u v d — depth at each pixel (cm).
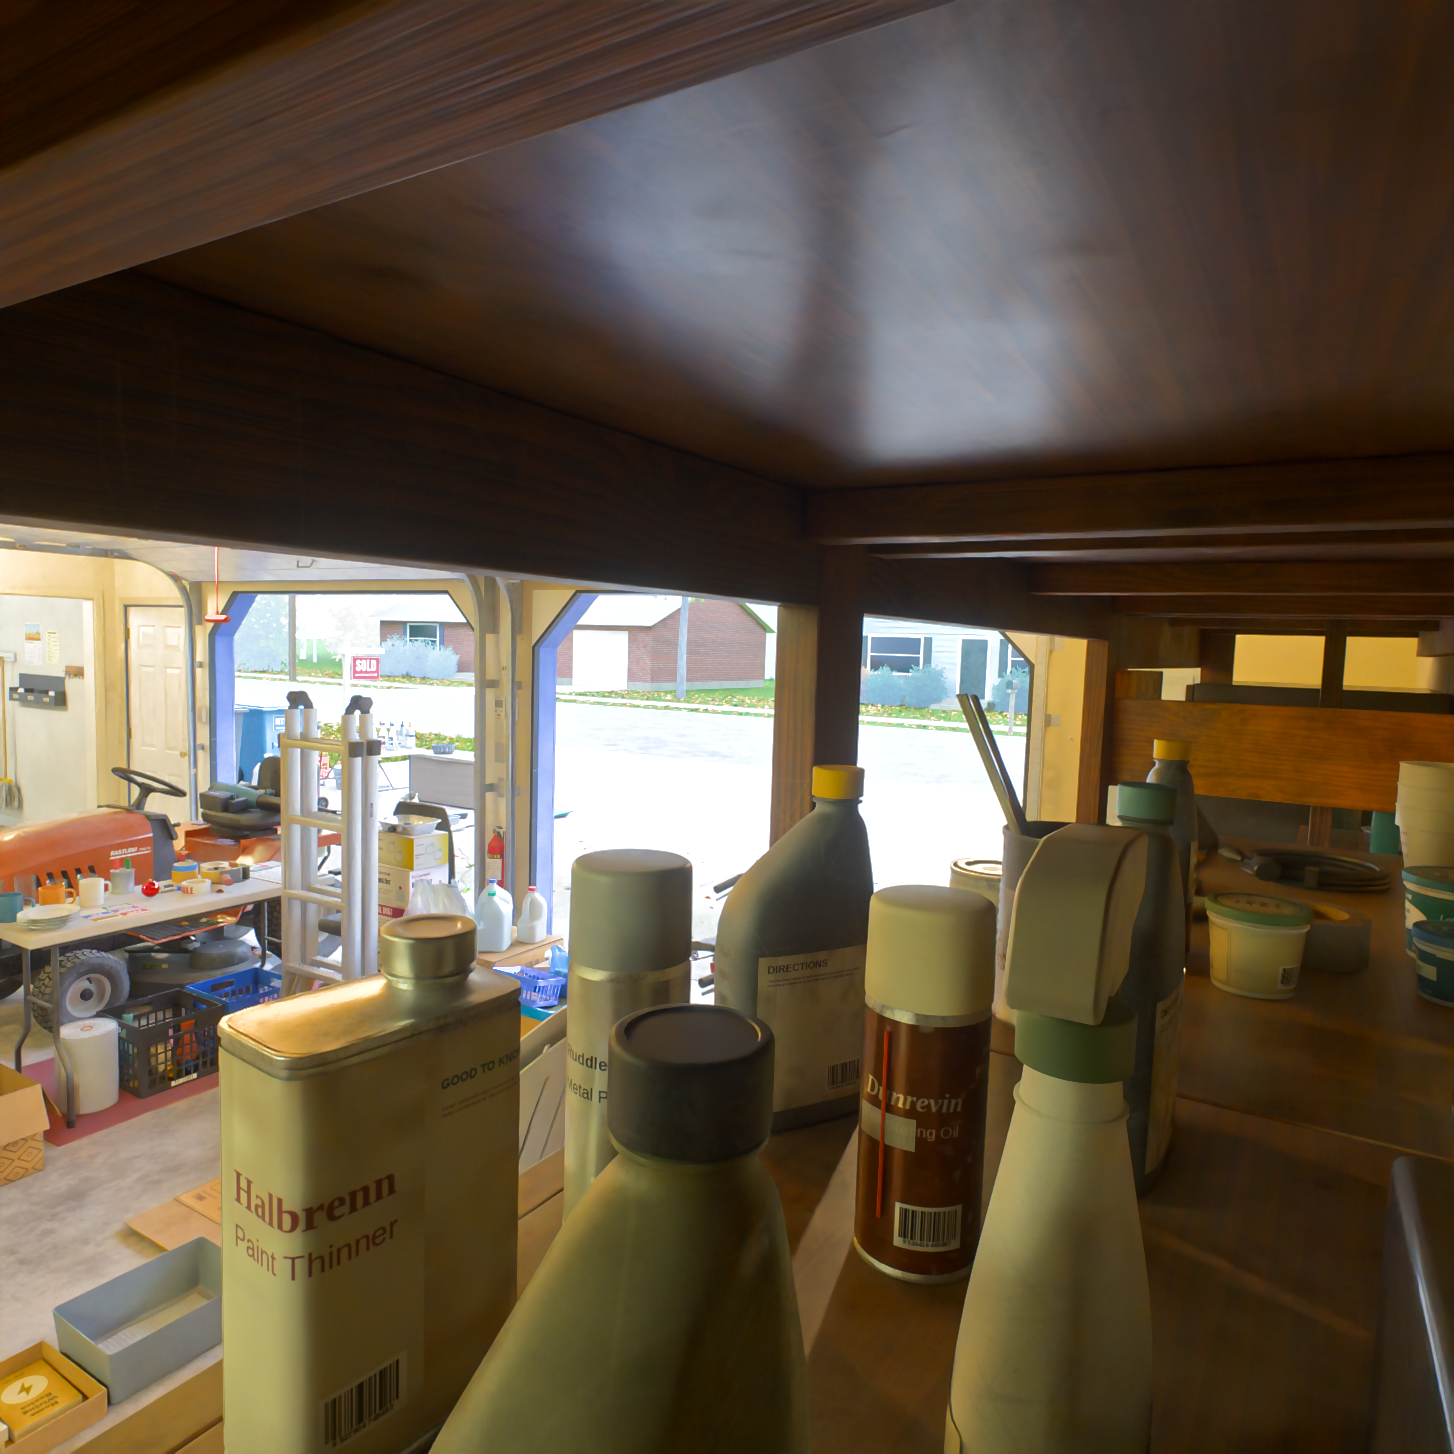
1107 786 187.5
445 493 45.7
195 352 35.5
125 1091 388.2
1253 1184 59.4
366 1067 34.7
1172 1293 48.9
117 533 35.7
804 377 44.1
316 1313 34.0
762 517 70.4
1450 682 228.5
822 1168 59.6
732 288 33.4
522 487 49.9
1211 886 137.8
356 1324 35.2
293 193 18.7
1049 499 66.1
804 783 80.7
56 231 20.9
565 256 31.1
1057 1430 26.2
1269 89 20.8
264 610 4445.9
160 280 34.5
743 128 23.1
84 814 472.9
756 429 55.0
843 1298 47.7
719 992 64.8
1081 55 19.9
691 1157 19.1
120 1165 336.2
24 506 31.2
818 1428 39.7
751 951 62.2
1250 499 59.9
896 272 31.6
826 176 25.3
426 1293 37.6
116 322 33.1
